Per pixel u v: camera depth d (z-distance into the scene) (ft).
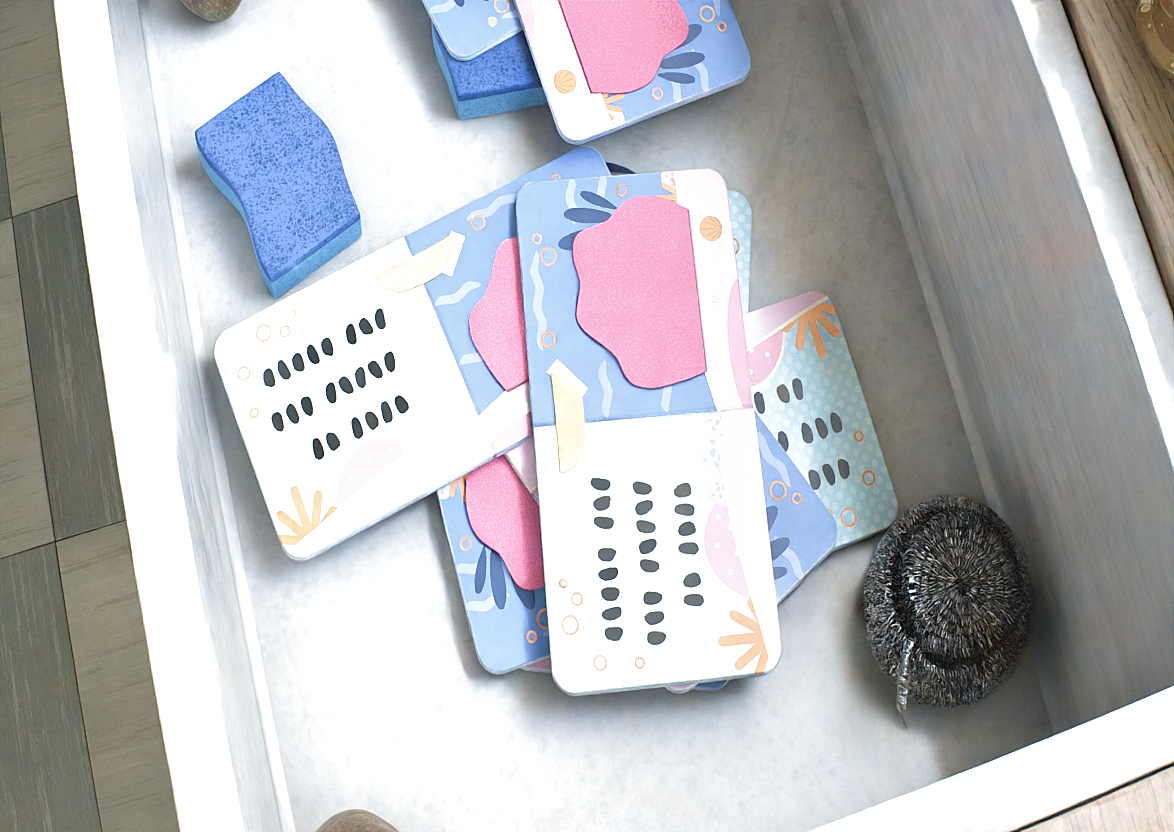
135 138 3.045
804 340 3.548
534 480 3.412
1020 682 3.380
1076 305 2.968
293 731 3.315
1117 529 2.963
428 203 3.661
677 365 3.451
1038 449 3.244
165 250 3.267
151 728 5.546
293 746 3.306
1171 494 2.738
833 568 3.443
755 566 3.331
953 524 3.283
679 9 3.675
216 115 3.613
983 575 3.278
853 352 3.585
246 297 3.585
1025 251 3.137
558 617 3.289
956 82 3.295
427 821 3.270
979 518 3.295
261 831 2.794
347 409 3.439
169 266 3.292
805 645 3.394
